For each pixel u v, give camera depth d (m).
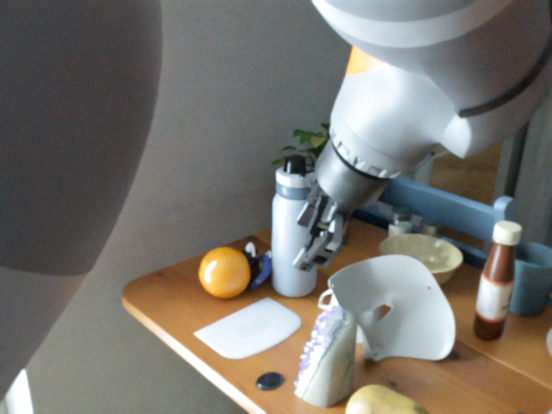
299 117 1.147
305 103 1.147
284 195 0.851
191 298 0.913
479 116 0.394
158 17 0.097
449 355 0.795
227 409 1.275
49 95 0.068
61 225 0.079
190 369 1.154
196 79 0.951
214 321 0.857
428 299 0.802
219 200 1.068
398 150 0.505
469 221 0.989
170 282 0.956
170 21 0.886
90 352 0.973
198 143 0.995
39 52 0.066
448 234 2.873
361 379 0.746
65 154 0.073
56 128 0.071
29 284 0.081
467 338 0.832
